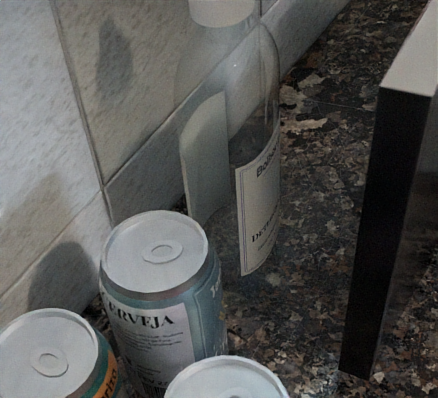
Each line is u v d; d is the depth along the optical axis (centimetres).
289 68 61.9
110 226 49.2
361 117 56.2
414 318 45.1
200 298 35.5
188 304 35.2
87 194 45.3
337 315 46.2
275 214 43.9
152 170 50.6
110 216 48.9
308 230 50.7
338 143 55.1
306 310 46.9
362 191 51.9
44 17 35.8
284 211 52.1
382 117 27.9
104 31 39.9
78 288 49.2
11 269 42.2
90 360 33.3
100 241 48.9
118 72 42.5
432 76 26.6
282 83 60.2
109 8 39.4
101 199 46.9
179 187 54.9
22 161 39.0
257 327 46.8
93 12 38.5
